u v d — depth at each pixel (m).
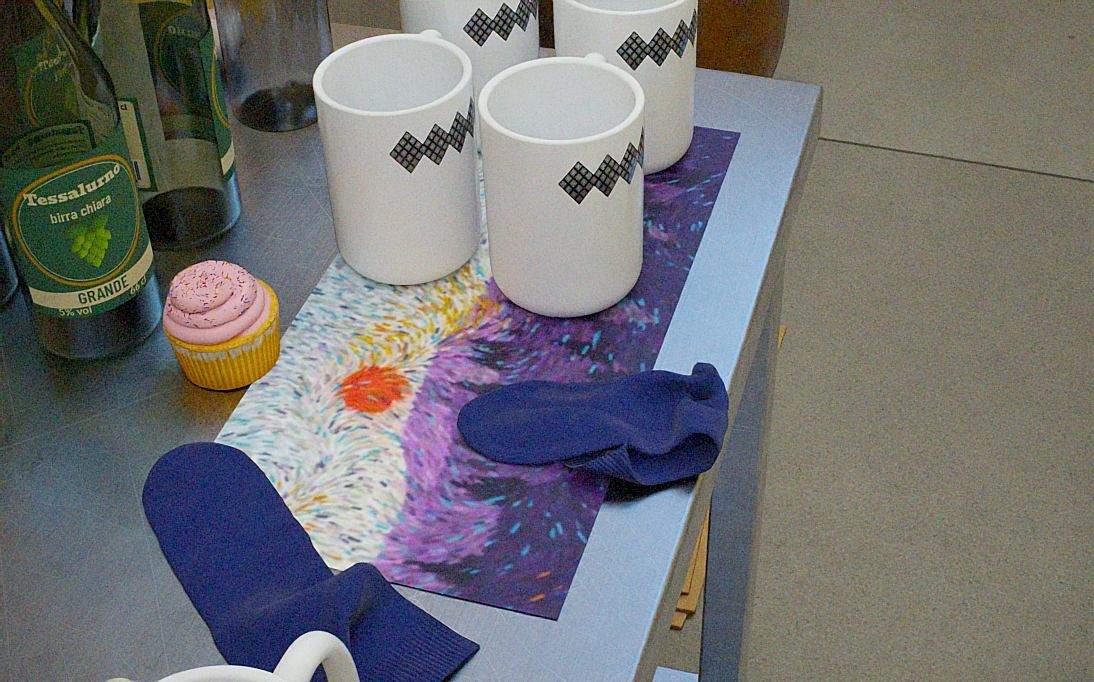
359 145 0.761
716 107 0.965
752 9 2.171
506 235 0.773
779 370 2.034
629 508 0.697
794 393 1.998
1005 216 2.298
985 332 2.085
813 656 1.660
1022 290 2.155
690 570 1.733
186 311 0.738
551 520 0.691
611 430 0.716
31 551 0.680
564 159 0.727
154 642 0.638
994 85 2.603
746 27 2.182
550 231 0.756
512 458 0.719
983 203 2.326
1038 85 2.603
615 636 0.639
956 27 2.769
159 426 0.745
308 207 0.890
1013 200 2.331
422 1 0.857
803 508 1.836
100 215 0.732
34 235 0.726
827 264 2.212
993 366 2.029
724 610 1.275
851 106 2.552
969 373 2.019
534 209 0.750
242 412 0.751
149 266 0.782
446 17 0.858
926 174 2.390
